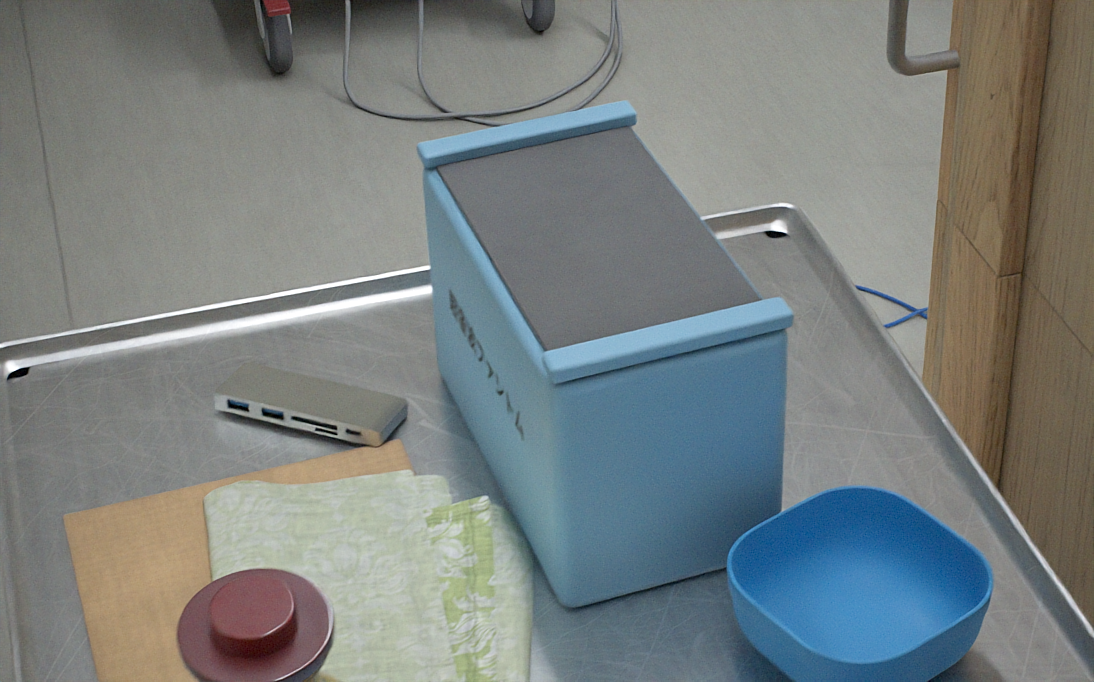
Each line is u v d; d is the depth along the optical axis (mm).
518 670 926
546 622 964
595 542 947
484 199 1005
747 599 906
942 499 1023
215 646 740
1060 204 1300
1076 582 1379
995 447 1451
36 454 1075
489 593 968
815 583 966
